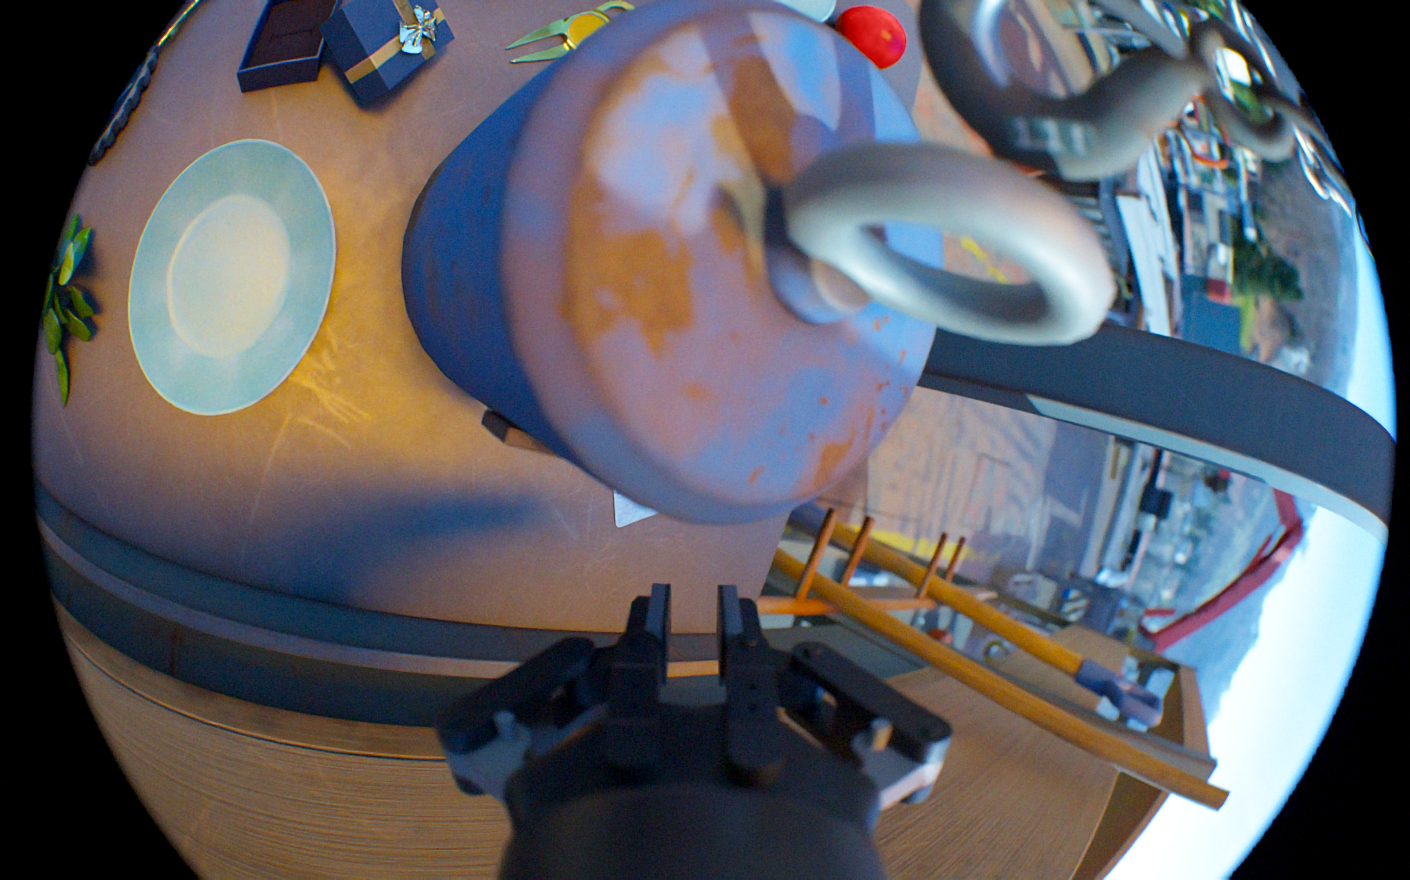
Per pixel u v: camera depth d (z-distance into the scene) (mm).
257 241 172
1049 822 307
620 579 346
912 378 180
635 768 101
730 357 130
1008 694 453
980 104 89
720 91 111
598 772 107
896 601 781
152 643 165
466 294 130
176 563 166
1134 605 4450
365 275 215
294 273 188
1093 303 87
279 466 205
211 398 164
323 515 224
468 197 123
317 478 219
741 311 129
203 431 174
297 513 215
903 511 2165
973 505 2615
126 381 134
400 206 217
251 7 112
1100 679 603
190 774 103
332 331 211
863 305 137
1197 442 230
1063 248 77
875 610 595
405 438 246
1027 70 2287
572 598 327
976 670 489
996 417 2575
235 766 138
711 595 400
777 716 122
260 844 103
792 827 70
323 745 200
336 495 227
